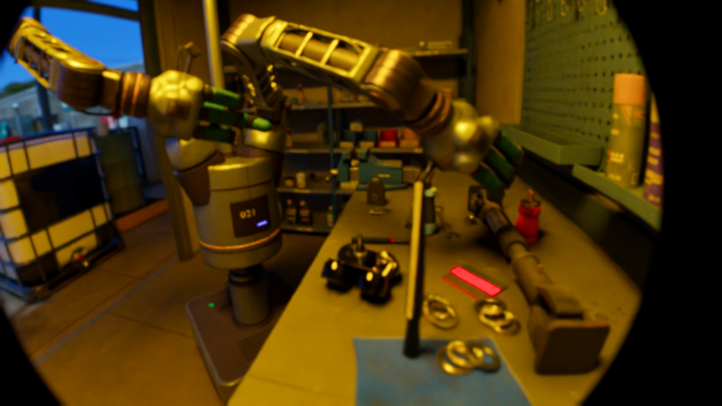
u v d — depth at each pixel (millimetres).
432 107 491
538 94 1003
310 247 2607
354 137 2615
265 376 390
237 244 1107
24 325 1610
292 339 456
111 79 472
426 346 423
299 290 579
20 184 1770
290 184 2687
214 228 1091
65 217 2129
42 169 1943
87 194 2335
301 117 2903
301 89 2598
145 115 528
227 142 612
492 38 1688
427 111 492
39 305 1848
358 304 529
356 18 2516
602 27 577
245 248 1118
